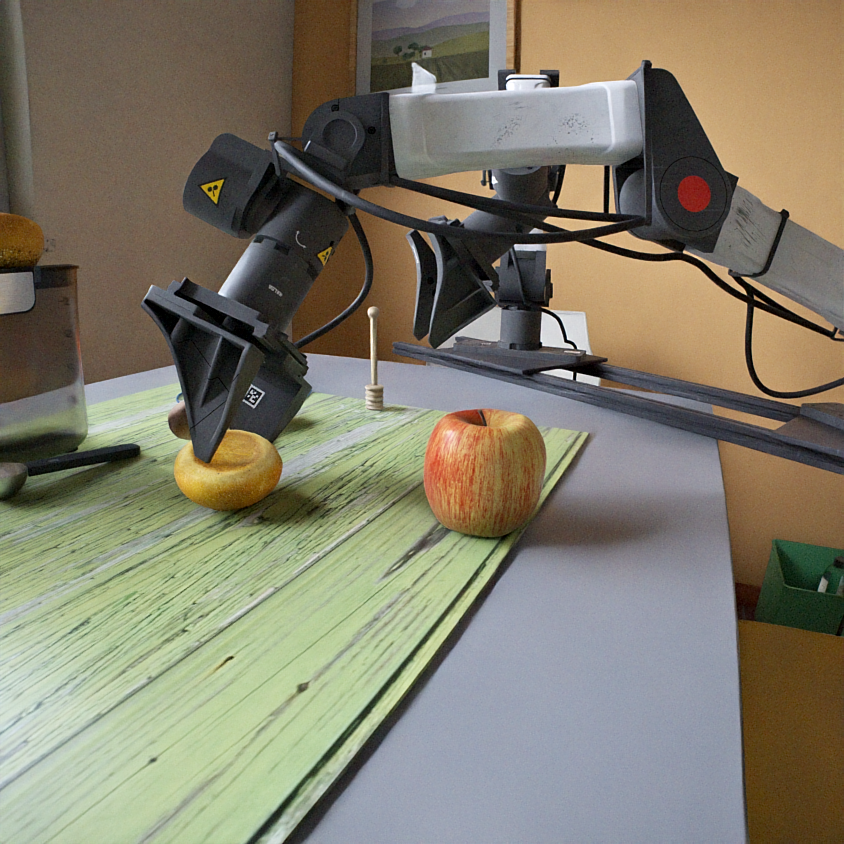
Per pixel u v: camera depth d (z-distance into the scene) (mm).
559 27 1256
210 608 242
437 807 149
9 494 330
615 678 206
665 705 189
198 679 195
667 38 1151
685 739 171
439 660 220
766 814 385
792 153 1098
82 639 208
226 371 338
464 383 742
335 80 1578
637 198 381
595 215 348
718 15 1084
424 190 354
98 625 219
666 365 1367
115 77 1098
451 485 306
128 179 1199
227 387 336
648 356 1383
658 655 218
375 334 572
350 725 179
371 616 244
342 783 157
